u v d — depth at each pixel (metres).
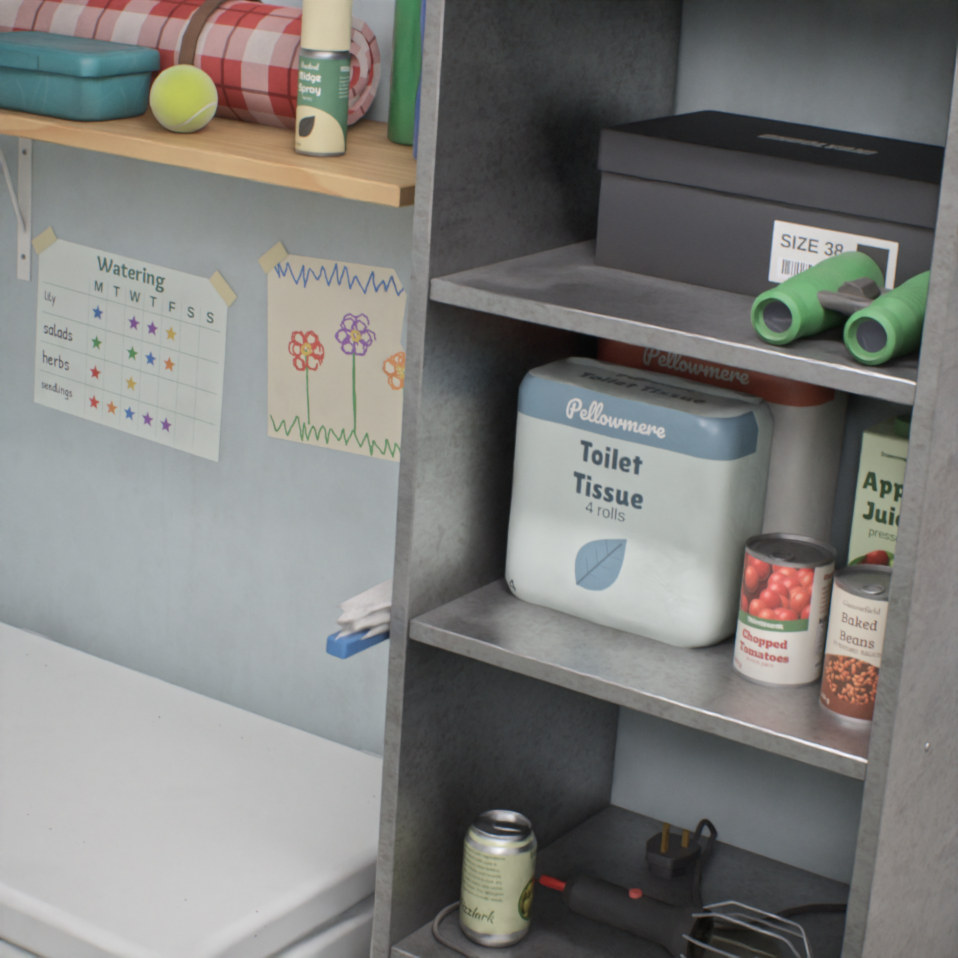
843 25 1.993
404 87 2.140
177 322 2.528
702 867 2.197
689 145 1.834
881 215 1.751
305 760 2.386
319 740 2.438
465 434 1.921
